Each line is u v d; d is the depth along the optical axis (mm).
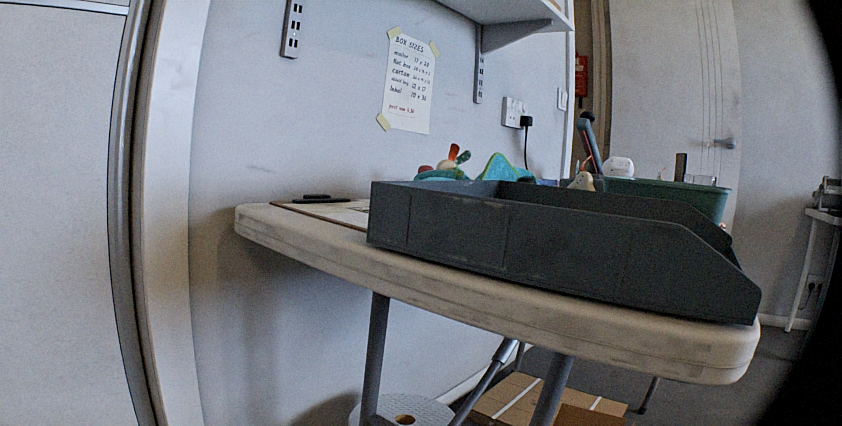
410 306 943
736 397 871
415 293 334
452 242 321
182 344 540
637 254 222
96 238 513
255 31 600
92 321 505
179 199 530
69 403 460
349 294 799
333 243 408
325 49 698
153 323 507
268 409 679
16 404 388
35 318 437
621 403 991
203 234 578
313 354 748
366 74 771
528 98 1271
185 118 524
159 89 492
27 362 417
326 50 700
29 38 406
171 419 521
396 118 839
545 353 1507
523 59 1229
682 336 184
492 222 298
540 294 265
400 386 962
